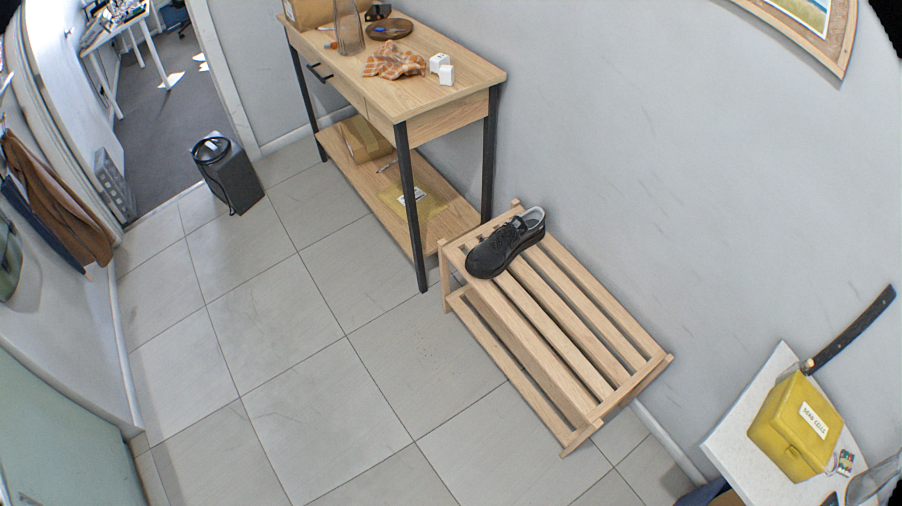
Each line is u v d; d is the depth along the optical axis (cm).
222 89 169.9
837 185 45.1
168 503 115.8
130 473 108.8
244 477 123.8
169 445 128.6
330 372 145.5
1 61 66.4
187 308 161.6
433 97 98.3
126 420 121.6
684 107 66.9
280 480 123.8
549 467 124.6
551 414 122.8
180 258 176.8
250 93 182.3
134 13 210.2
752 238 66.6
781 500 50.4
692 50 58.5
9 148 81.6
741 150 60.4
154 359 148.2
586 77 84.2
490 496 120.6
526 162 121.3
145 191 205.6
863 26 24.8
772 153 54.8
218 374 145.1
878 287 42.4
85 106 169.9
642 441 126.6
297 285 166.1
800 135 48.1
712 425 99.1
